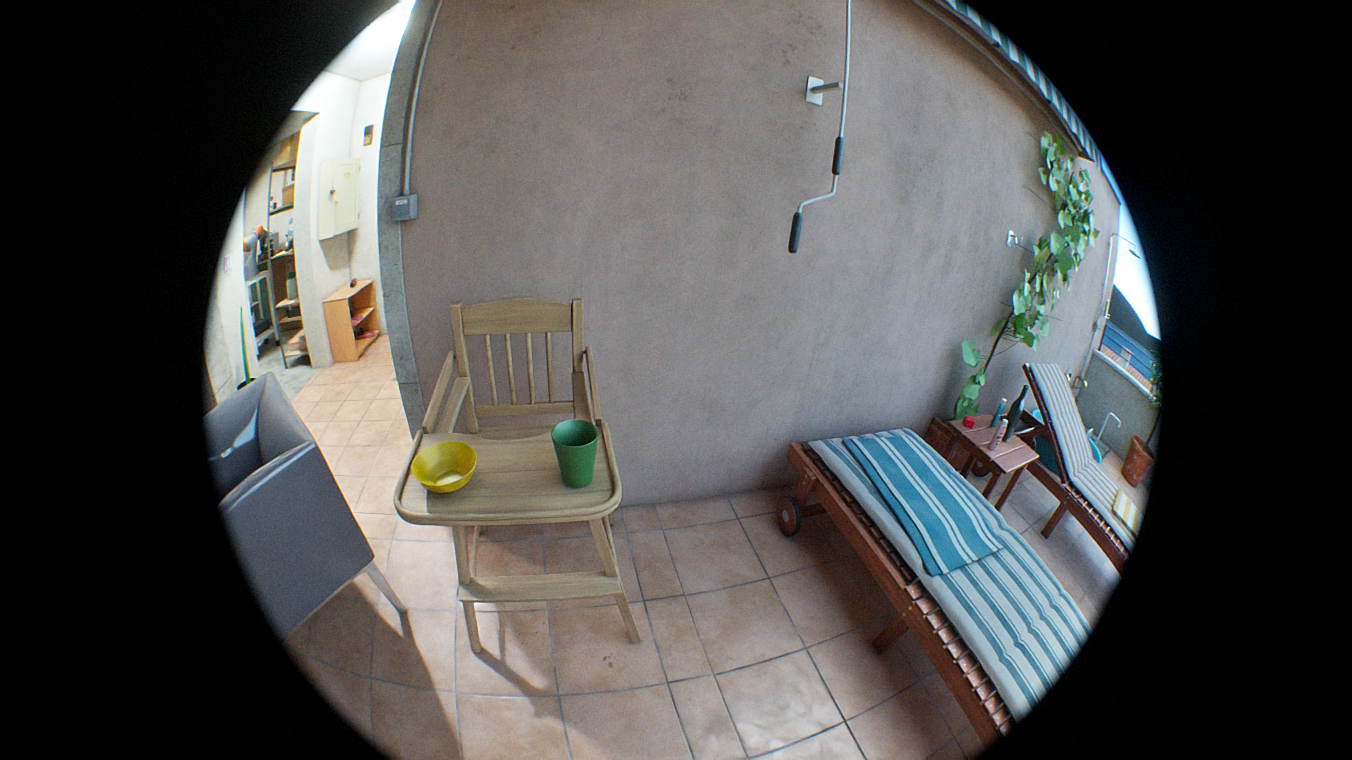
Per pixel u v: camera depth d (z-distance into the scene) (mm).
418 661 835
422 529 1323
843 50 935
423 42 620
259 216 2362
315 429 1673
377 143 2131
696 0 776
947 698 812
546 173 967
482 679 859
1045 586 792
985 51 916
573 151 957
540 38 748
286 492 563
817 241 1280
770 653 1076
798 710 880
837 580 1350
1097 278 2056
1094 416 2589
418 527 1326
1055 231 1515
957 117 1130
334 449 1582
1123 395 2152
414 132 779
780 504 1582
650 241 1145
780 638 1128
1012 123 1176
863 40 917
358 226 2363
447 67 706
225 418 622
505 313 935
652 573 1343
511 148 902
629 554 1409
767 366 1475
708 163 1069
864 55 952
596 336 1246
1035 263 1460
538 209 1011
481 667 896
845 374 1603
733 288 1289
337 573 710
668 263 1193
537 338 1195
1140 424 1866
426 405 1185
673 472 1605
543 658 981
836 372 1584
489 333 947
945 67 996
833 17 856
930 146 1182
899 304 1507
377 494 1414
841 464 1395
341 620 830
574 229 1068
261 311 2341
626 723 828
